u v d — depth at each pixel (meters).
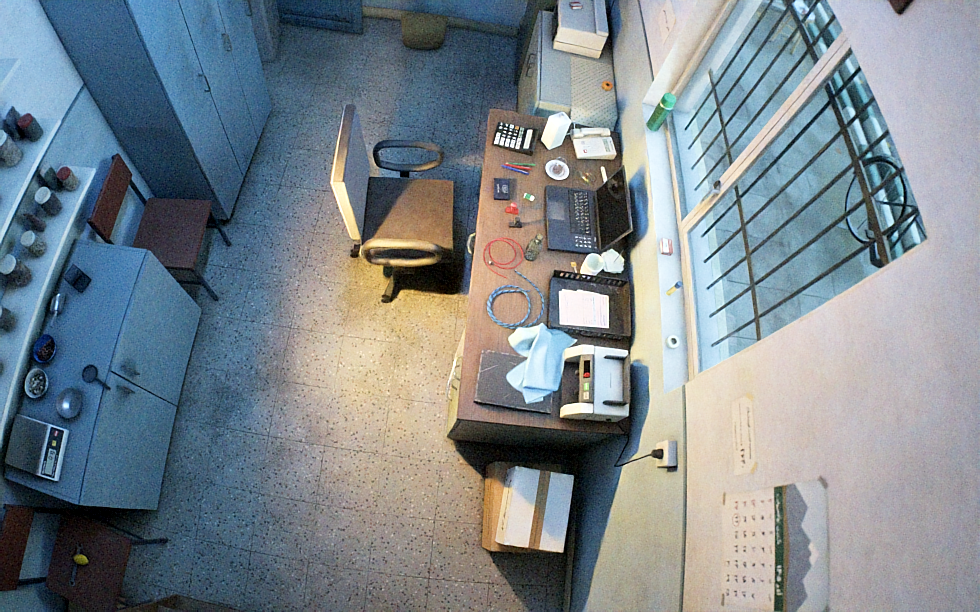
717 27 1.831
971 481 0.559
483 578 2.356
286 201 3.029
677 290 1.943
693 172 2.207
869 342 0.858
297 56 3.528
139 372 1.975
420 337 2.816
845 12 0.948
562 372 2.045
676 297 1.929
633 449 1.939
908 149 0.782
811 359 1.032
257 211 2.974
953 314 0.658
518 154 2.468
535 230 2.308
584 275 2.189
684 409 1.588
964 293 0.638
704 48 1.942
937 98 0.699
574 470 2.596
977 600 0.476
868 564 0.728
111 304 1.849
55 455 1.541
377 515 2.411
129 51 1.632
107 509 2.162
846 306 0.940
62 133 1.711
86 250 1.918
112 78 1.760
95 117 1.920
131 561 2.085
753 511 1.129
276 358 2.647
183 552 2.164
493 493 2.277
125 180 2.139
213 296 2.660
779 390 1.132
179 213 2.405
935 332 0.694
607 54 2.879
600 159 2.535
